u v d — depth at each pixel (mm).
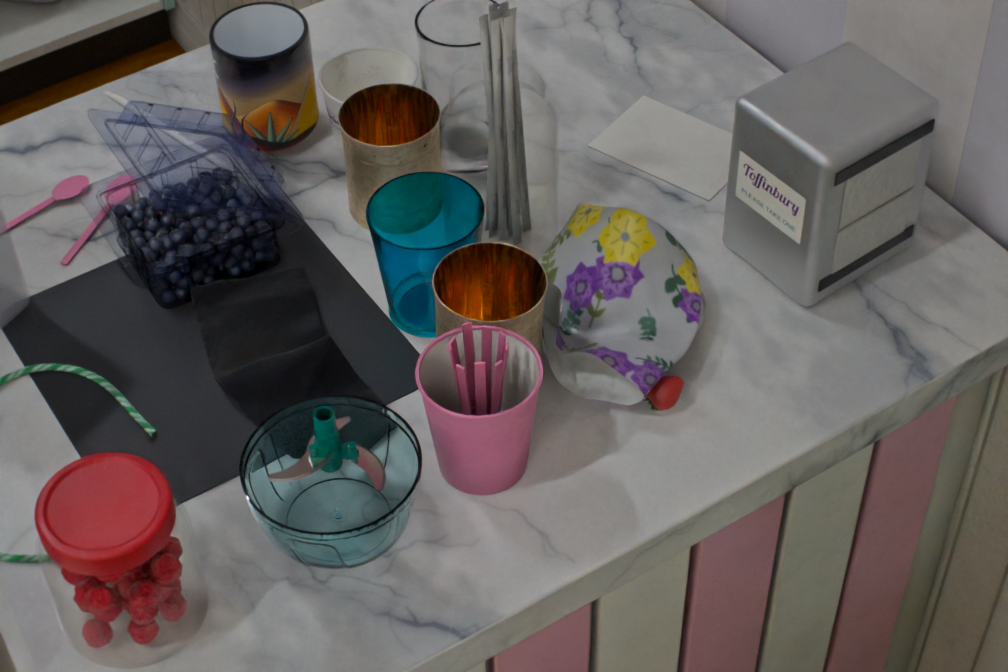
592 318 1270
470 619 1115
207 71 1531
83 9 2947
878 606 1570
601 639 1296
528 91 1501
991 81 1292
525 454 1179
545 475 1198
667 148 1442
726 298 1317
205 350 1280
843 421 1228
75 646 1103
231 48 1432
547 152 1442
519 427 1139
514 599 1125
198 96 1505
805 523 1371
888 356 1272
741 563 1350
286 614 1119
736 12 1550
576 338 1275
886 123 1229
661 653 1370
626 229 1265
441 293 1228
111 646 1103
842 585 1510
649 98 1489
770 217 1282
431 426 1155
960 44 1304
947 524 1575
